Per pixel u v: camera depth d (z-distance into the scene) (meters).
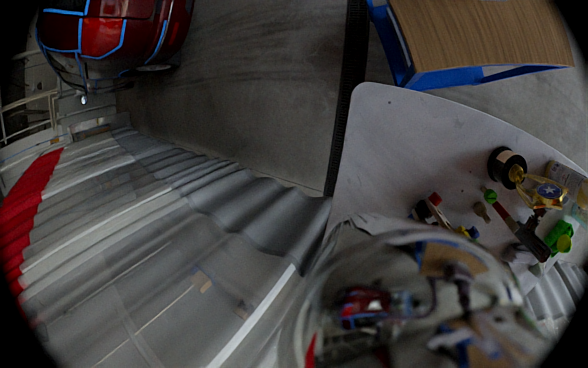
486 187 0.272
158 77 2.038
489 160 0.250
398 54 0.686
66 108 2.512
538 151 0.164
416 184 0.366
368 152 0.400
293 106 1.228
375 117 0.364
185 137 2.064
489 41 0.162
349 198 0.465
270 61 1.175
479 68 0.489
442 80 0.624
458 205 0.323
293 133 1.306
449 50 0.225
